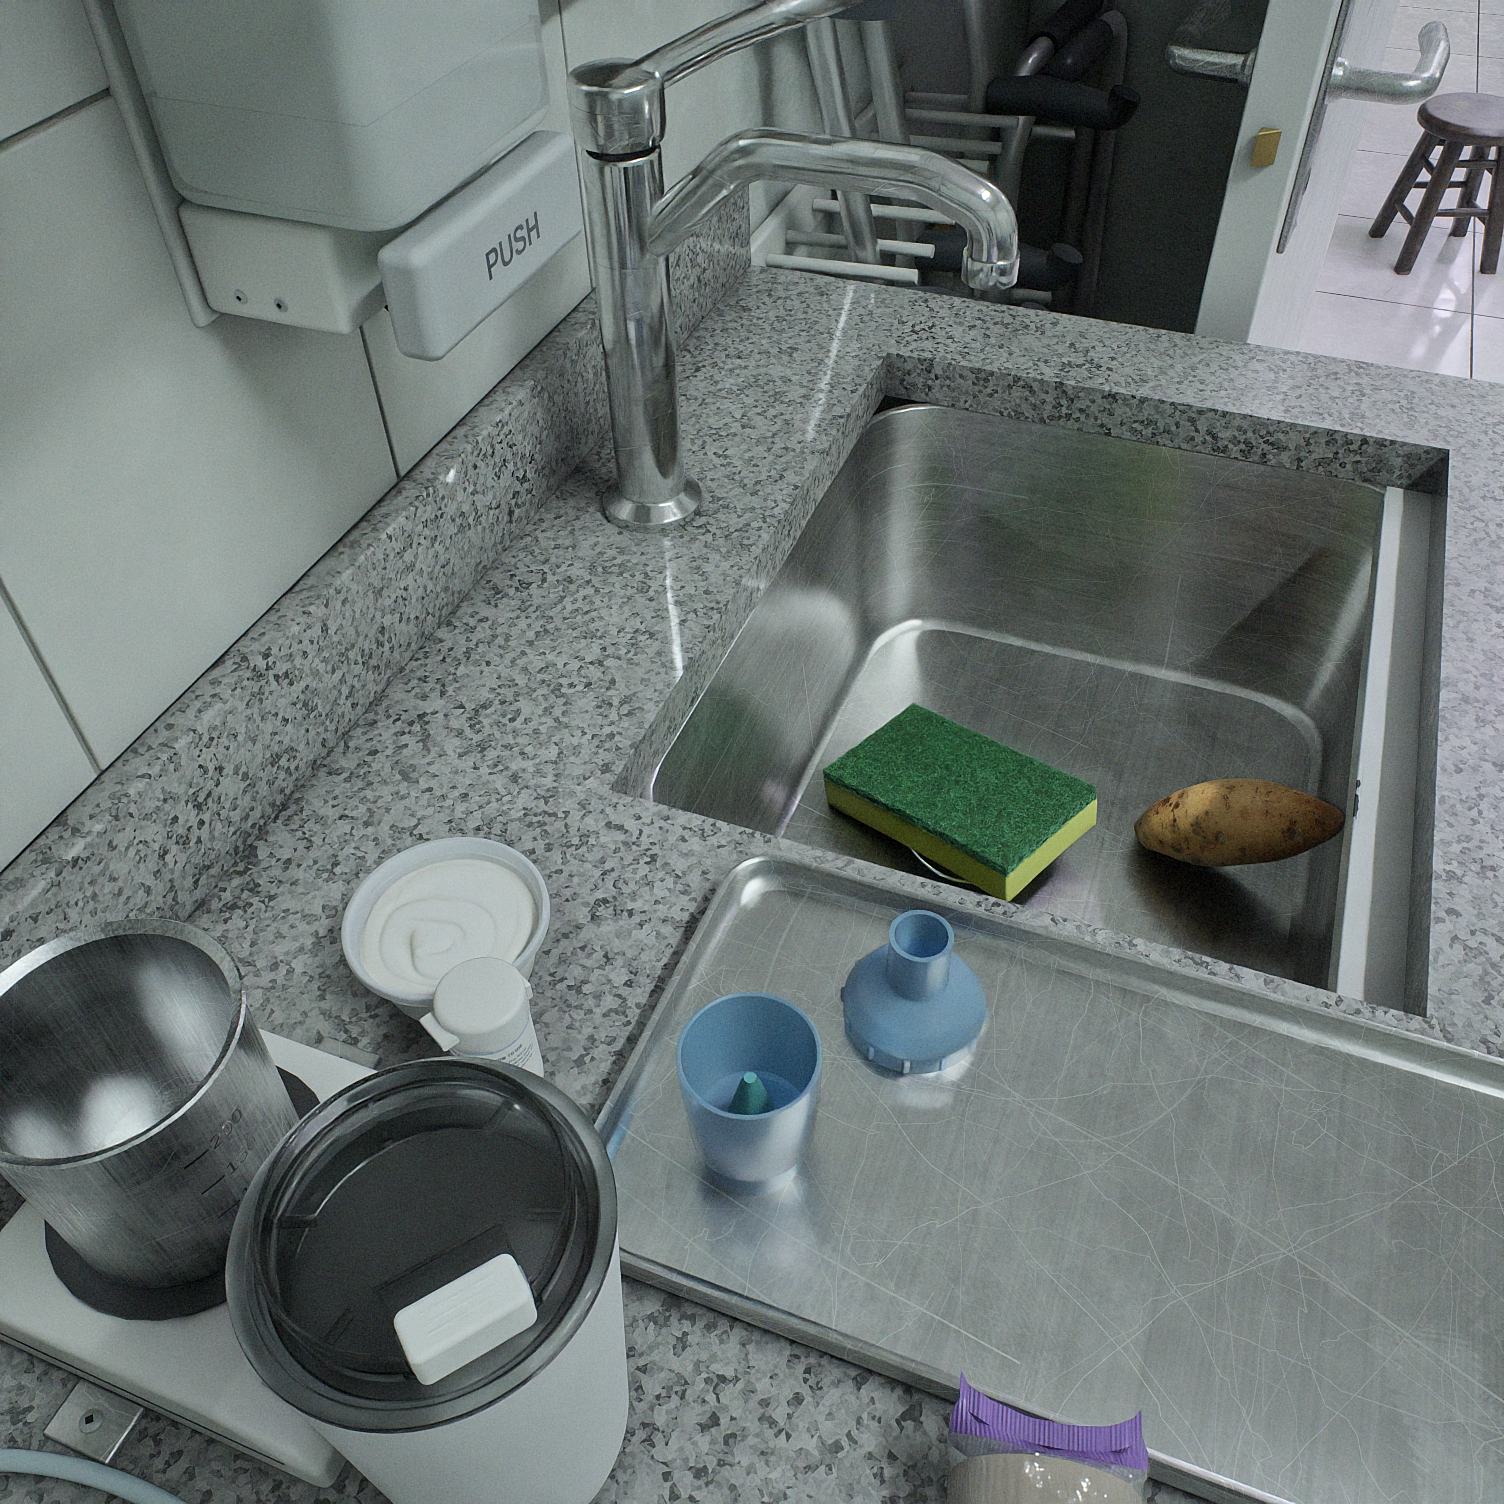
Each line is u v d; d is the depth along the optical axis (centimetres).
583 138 57.1
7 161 38.8
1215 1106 45.5
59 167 40.4
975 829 74.9
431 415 62.6
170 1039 41.6
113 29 40.6
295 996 49.8
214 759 51.6
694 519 71.1
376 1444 27.4
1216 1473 37.4
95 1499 37.8
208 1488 37.9
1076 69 134.3
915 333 85.1
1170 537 84.5
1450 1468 37.4
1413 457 75.8
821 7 56.9
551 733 59.6
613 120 56.0
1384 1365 39.4
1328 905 70.4
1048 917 51.9
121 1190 34.5
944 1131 45.0
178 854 50.9
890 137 99.4
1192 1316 40.5
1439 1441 37.9
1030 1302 40.9
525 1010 43.6
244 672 52.3
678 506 70.3
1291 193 83.0
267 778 55.0
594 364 73.6
